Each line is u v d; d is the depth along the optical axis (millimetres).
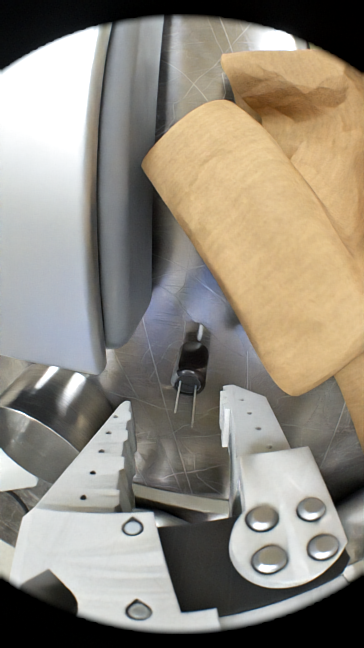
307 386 60
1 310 85
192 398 171
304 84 61
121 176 75
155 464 213
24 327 86
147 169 79
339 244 54
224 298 138
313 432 174
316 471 50
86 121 54
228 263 65
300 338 55
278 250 55
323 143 77
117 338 99
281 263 55
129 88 61
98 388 179
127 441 84
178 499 148
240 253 62
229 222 62
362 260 55
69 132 55
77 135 56
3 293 81
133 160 78
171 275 136
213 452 195
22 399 138
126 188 78
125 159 73
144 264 111
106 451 77
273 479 50
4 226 70
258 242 58
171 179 73
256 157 57
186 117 68
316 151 80
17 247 73
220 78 87
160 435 193
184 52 80
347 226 64
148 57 64
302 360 56
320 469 195
